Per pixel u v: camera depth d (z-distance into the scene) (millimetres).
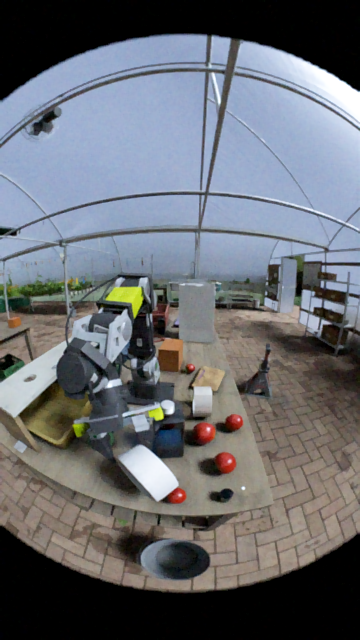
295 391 1602
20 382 297
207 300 975
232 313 5498
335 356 2261
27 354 2142
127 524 383
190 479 254
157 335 1145
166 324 1307
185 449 340
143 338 476
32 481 414
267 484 213
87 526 280
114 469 259
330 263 2819
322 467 612
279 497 514
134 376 530
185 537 331
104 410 194
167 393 554
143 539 292
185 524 343
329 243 2780
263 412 1373
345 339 2311
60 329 3532
